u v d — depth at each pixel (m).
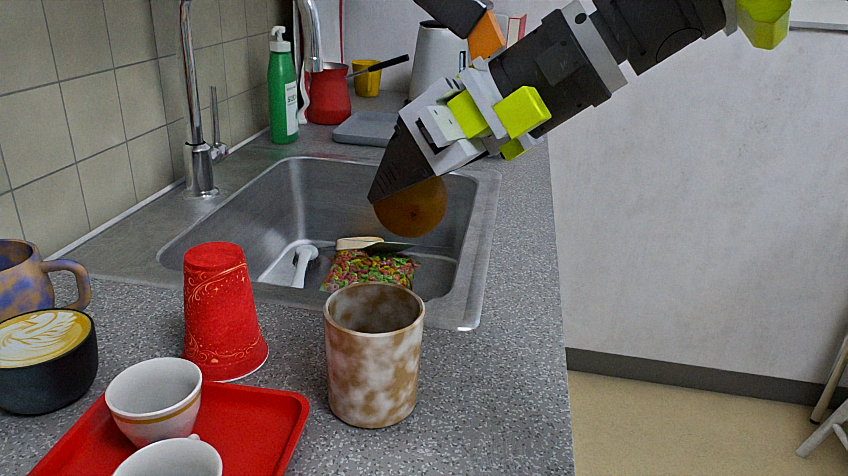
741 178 1.652
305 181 1.118
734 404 1.897
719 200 1.689
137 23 0.803
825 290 1.744
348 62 1.714
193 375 0.449
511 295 0.679
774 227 1.693
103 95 0.755
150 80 0.847
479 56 0.345
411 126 0.305
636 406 1.864
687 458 1.673
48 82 0.664
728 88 1.561
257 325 0.538
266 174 1.022
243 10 1.098
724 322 1.845
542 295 0.683
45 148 0.671
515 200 0.957
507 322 0.627
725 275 1.780
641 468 1.630
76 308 0.561
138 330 0.580
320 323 0.607
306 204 1.135
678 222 1.737
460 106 0.309
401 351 0.444
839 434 1.567
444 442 0.465
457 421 0.487
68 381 0.460
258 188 0.994
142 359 0.539
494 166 1.115
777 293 1.774
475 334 0.604
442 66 1.382
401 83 1.712
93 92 0.736
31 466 0.423
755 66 1.527
